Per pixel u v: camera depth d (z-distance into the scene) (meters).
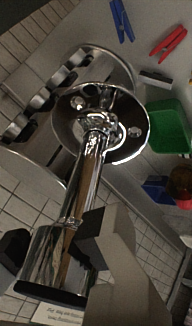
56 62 0.443
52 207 0.579
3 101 0.486
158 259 0.952
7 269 0.083
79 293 0.061
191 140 0.452
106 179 0.673
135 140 0.138
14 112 0.506
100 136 0.122
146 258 0.883
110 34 0.324
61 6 0.592
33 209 0.541
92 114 0.127
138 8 0.263
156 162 0.604
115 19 0.284
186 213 0.807
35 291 0.059
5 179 0.492
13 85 0.471
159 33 0.283
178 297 1.136
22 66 0.484
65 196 0.095
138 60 0.345
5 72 0.486
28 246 0.074
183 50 0.287
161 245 0.966
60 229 0.073
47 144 0.281
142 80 0.354
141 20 0.278
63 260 0.065
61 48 0.400
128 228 0.070
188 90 0.347
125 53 0.345
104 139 0.123
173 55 0.304
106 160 0.159
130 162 0.679
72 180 0.101
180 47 0.286
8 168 0.365
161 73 0.346
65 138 0.150
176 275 1.096
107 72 0.357
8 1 0.523
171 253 1.039
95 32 0.333
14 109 0.506
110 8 0.282
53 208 0.581
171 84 0.331
